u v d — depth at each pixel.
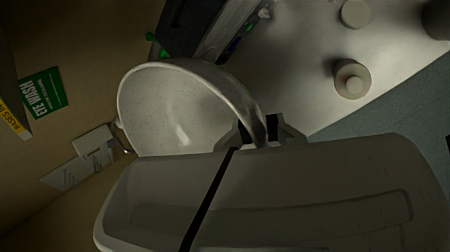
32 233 0.704
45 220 0.816
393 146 0.062
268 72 0.466
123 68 0.571
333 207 0.057
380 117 0.905
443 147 0.609
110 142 0.781
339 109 0.385
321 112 0.422
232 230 0.064
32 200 0.663
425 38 0.172
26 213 0.679
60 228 0.865
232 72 0.541
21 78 0.252
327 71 0.362
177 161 0.102
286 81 0.446
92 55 0.407
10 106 0.123
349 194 0.056
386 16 0.211
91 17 0.302
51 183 0.728
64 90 0.415
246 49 0.470
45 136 0.475
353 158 0.067
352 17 0.230
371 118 0.954
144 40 0.526
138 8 0.386
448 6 0.078
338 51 0.322
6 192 0.417
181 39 0.350
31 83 0.287
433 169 0.700
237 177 0.081
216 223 0.068
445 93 0.511
